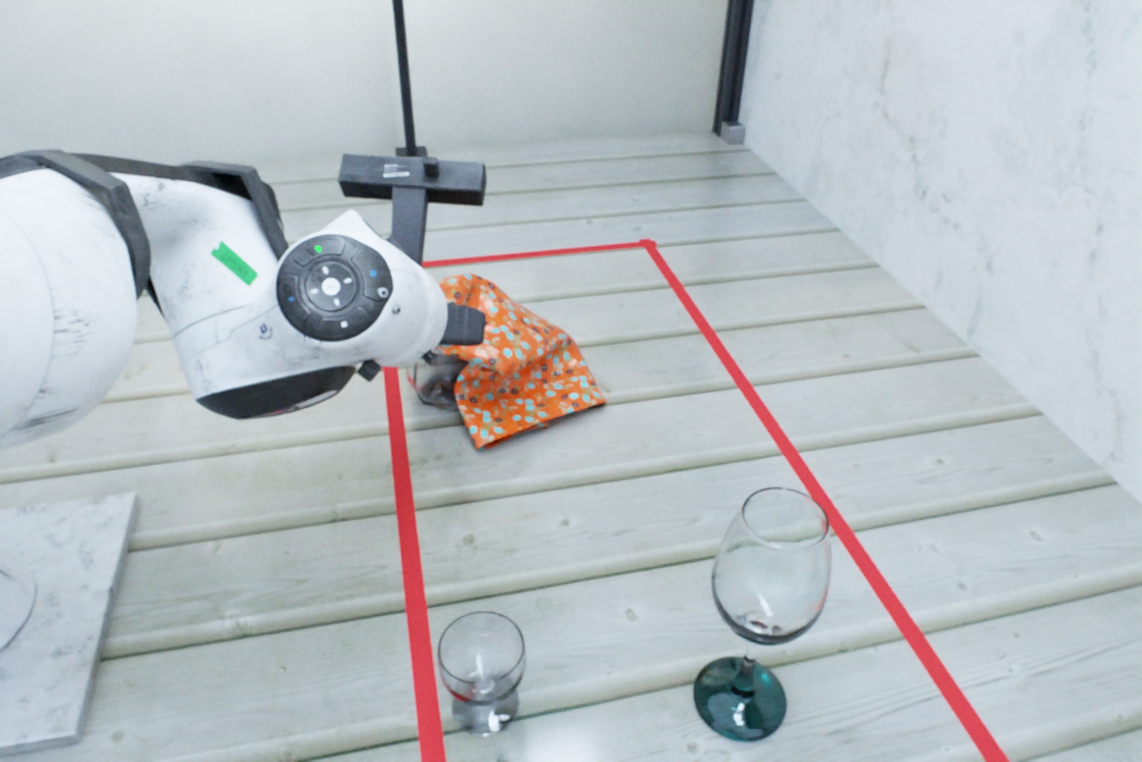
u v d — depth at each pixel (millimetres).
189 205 511
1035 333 971
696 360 1048
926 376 1030
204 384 544
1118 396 864
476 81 1753
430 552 779
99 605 700
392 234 699
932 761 618
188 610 717
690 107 1894
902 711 652
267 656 682
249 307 524
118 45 1558
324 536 792
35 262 317
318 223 1345
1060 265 920
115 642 688
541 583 752
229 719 634
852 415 963
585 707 651
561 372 986
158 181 478
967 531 815
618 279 1213
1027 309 979
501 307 916
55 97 1585
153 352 1037
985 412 973
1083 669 685
